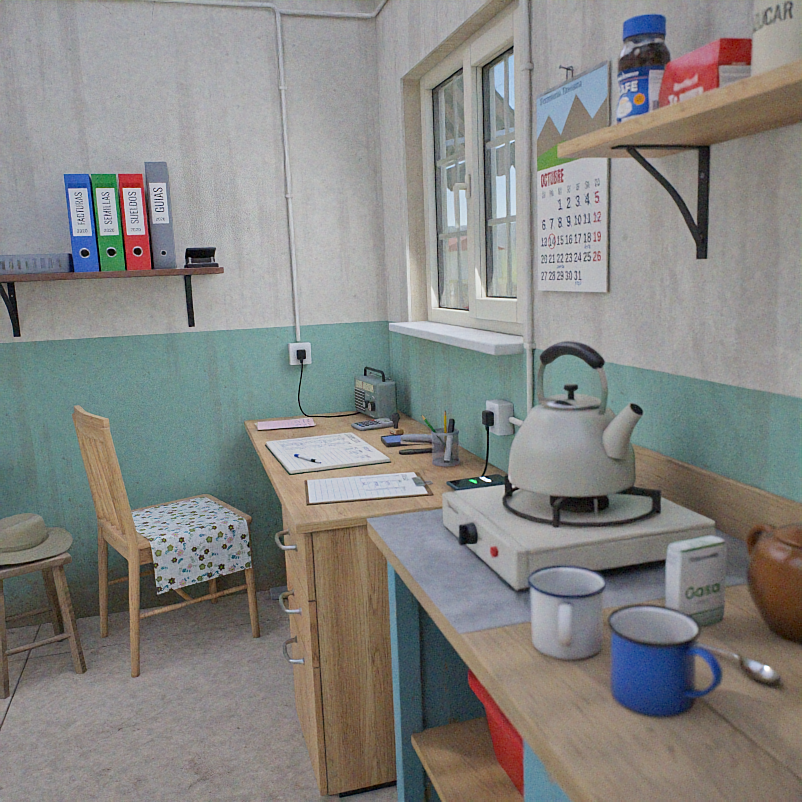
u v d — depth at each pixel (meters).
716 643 0.889
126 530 2.482
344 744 1.883
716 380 1.255
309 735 2.002
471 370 2.314
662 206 1.353
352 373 3.176
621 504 1.210
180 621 2.958
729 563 1.116
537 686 0.813
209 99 2.862
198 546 2.606
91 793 1.981
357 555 1.816
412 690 1.399
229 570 2.684
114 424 2.946
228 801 1.930
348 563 1.813
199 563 2.616
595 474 1.127
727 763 0.677
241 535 2.690
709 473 1.267
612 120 1.479
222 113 2.882
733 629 0.920
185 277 2.931
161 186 2.613
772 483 1.154
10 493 2.880
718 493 1.247
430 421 2.746
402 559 1.183
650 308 1.413
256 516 3.156
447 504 1.290
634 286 1.456
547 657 0.872
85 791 1.990
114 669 2.612
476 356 2.265
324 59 2.954
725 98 0.896
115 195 2.556
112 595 3.043
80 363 2.878
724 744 0.704
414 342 2.851
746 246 1.164
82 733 2.247
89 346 2.878
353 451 2.382
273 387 3.094
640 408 1.112
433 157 2.746
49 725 2.295
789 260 1.085
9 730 2.278
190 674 2.558
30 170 2.734
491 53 2.104
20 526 2.503
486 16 2.101
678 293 1.330
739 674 0.821
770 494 1.142
